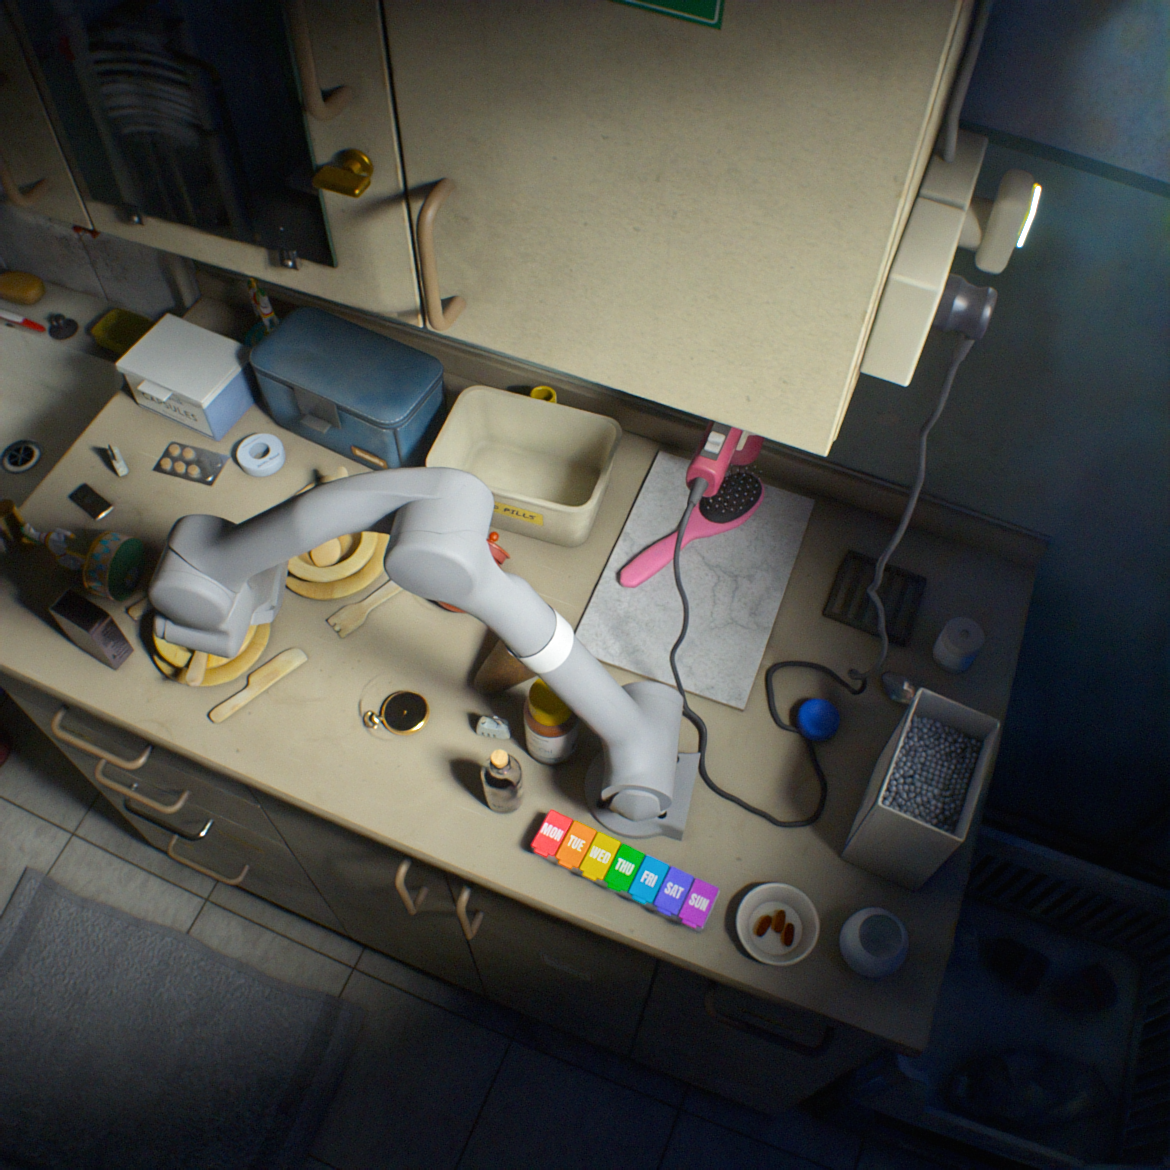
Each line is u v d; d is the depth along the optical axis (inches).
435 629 46.65
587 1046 69.81
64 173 30.27
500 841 41.66
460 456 50.42
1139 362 39.09
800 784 43.40
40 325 59.75
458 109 23.41
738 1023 41.98
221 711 43.83
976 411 44.23
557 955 49.96
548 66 21.68
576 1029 64.41
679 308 25.79
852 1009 38.64
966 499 48.59
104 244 57.27
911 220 25.58
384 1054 68.97
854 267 22.88
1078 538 47.71
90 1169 63.66
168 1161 64.26
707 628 46.87
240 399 52.03
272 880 63.60
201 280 56.16
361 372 48.52
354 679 45.19
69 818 76.58
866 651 46.86
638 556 48.12
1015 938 63.68
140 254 56.80
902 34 18.36
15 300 60.63
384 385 48.12
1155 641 51.11
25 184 31.38
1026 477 46.05
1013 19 31.06
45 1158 63.78
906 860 39.20
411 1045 69.37
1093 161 33.64
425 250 25.31
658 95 21.29
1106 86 31.53
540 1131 66.81
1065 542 48.24
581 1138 66.68
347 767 43.05
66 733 48.24
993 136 34.38
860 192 21.34
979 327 25.83
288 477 50.81
